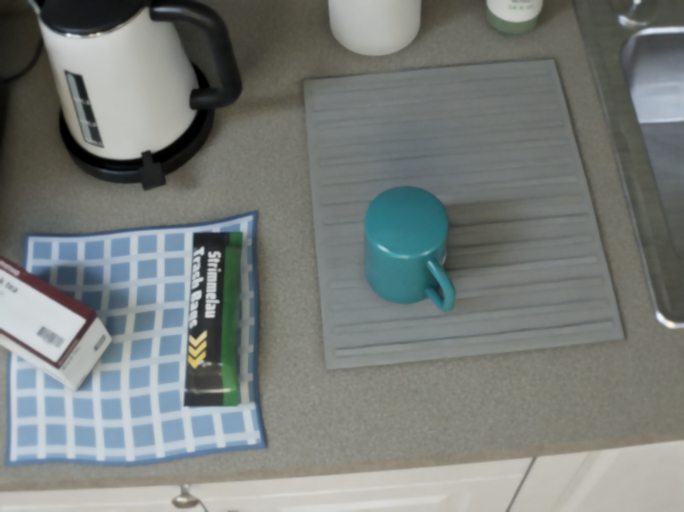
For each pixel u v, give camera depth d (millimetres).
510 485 1094
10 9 1178
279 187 1030
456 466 1002
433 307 944
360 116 1065
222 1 1173
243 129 1072
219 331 892
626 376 903
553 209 993
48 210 1031
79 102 954
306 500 1087
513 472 1043
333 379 918
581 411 888
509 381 907
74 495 1021
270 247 994
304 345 937
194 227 1009
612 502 1230
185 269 985
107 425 903
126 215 1022
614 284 953
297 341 939
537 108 1058
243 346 938
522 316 934
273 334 944
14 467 886
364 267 970
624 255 969
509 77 1084
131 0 882
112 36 882
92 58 897
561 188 1006
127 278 983
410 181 1019
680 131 1248
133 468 882
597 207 999
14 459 888
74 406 914
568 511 1262
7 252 1007
